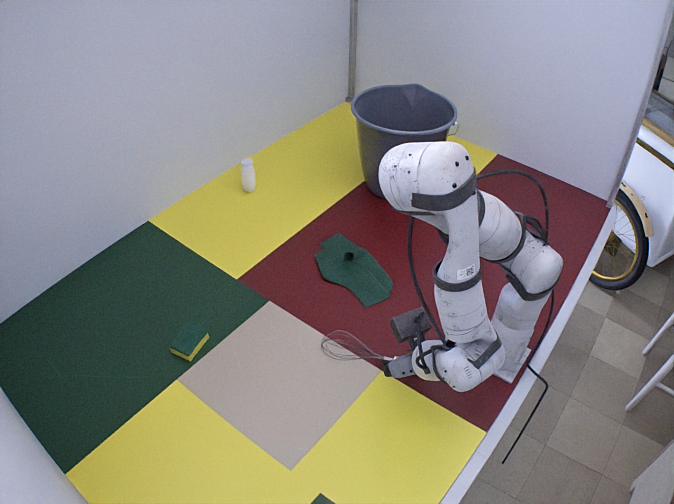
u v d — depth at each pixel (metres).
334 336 1.213
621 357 2.004
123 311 1.252
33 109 1.056
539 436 1.751
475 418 1.050
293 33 1.670
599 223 1.542
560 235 1.495
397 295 1.312
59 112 1.120
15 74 0.977
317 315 1.260
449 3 1.614
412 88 1.607
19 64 0.974
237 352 1.173
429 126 1.624
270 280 1.344
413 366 0.950
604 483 1.587
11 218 1.123
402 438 1.018
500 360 0.781
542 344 1.198
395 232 1.491
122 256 1.401
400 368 0.989
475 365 0.758
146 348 1.170
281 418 1.049
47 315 1.229
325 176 1.693
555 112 1.594
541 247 0.942
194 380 1.111
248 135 1.723
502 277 1.362
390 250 1.435
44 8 0.959
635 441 1.702
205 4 1.328
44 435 0.975
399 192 0.648
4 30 0.905
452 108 1.494
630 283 2.092
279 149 1.814
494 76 1.666
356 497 0.922
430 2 1.655
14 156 1.064
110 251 1.415
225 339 1.199
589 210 1.591
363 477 0.953
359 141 1.518
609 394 1.870
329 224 1.513
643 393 1.711
